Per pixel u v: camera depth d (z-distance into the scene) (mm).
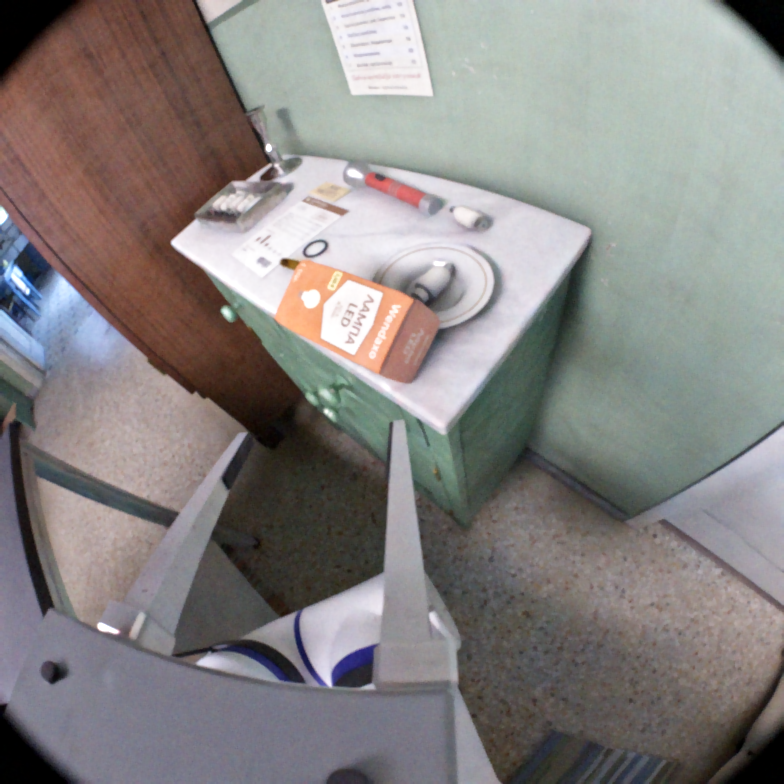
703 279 291
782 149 119
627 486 756
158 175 521
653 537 866
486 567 953
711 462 469
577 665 746
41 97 224
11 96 168
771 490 452
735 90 117
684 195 241
